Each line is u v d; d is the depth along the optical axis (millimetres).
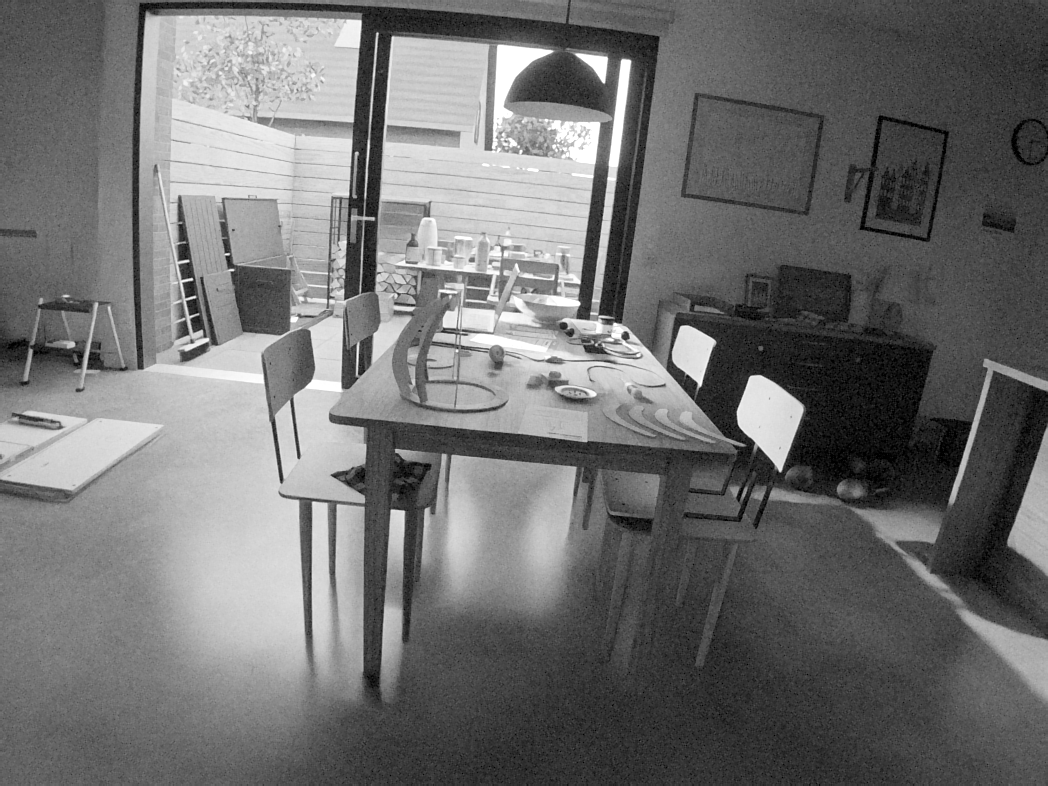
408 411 1381
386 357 1822
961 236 3623
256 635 1665
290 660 1591
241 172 5275
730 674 1718
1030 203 3556
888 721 1541
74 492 2210
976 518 2289
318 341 5126
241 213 5175
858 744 1459
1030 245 3629
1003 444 2202
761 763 1396
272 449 2916
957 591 2227
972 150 3475
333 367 4413
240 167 5240
